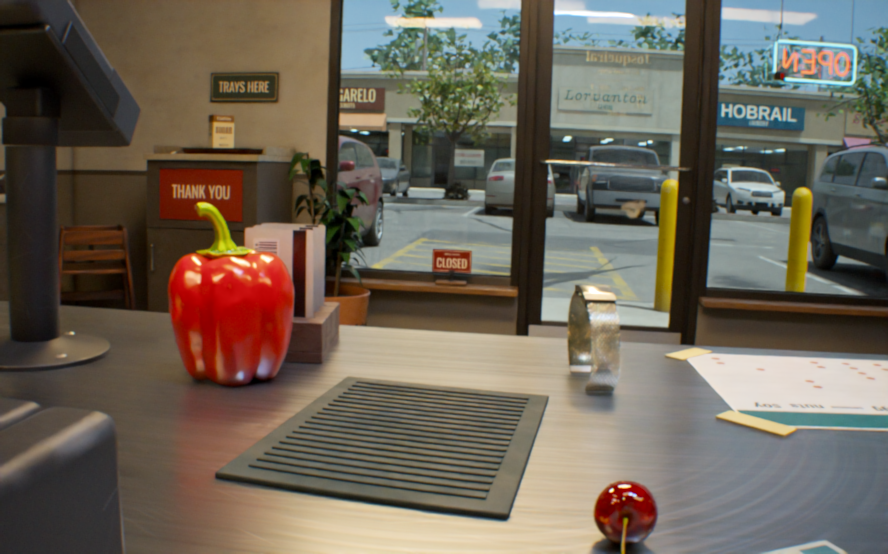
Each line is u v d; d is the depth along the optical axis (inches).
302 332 22.81
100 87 22.14
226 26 172.63
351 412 18.08
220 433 16.54
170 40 174.55
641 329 174.15
